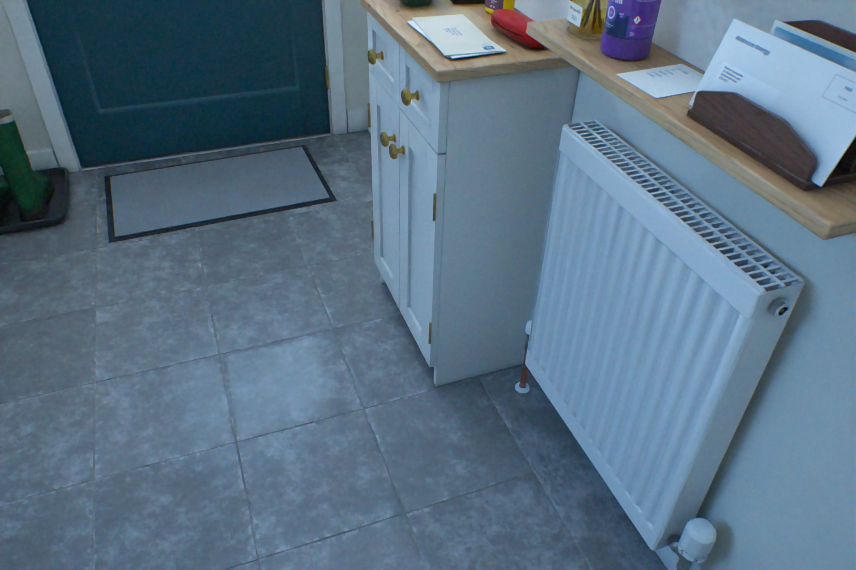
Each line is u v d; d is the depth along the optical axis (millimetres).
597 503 1457
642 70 990
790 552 1033
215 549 1355
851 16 771
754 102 774
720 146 807
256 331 1857
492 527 1407
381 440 1576
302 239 2205
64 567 1319
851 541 920
